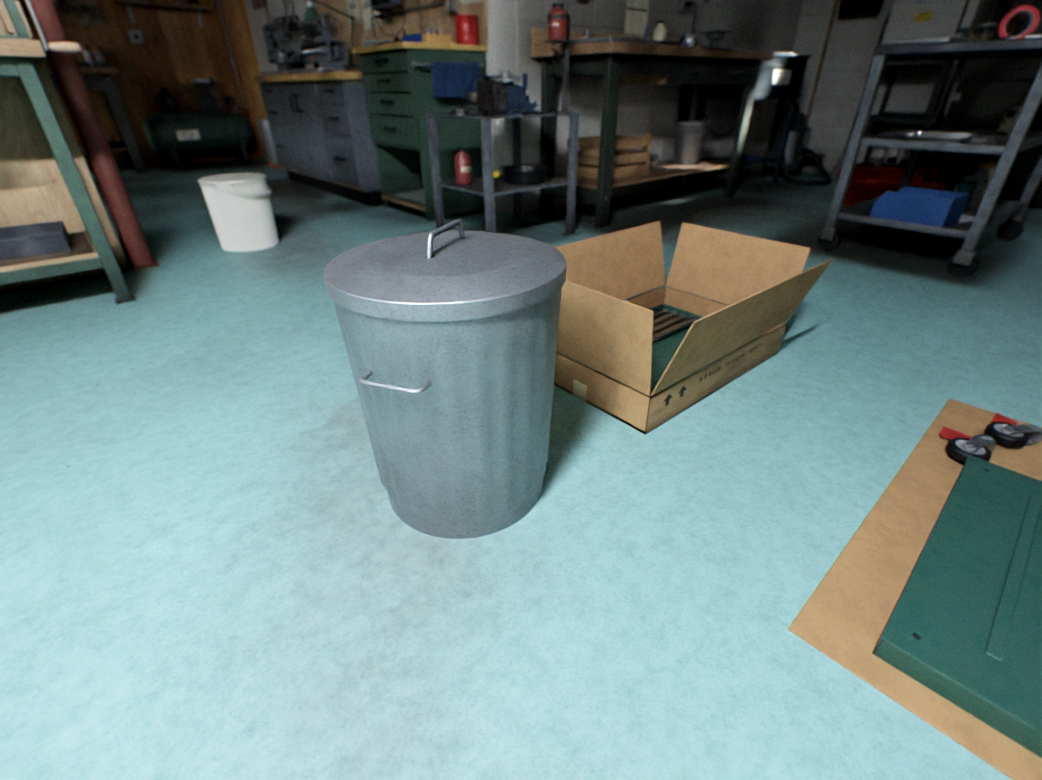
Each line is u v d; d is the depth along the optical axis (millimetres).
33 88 1633
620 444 1190
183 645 768
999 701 649
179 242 2771
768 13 4122
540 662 742
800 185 4202
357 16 3858
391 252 811
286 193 4030
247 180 2471
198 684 718
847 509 1004
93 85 4601
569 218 2820
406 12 3400
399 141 3056
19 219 2049
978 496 970
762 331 1427
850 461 1132
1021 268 2296
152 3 4853
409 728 667
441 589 850
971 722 665
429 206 3119
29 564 900
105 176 2179
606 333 1188
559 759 635
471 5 2930
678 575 872
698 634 778
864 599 824
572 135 2609
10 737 660
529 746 648
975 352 1585
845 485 1064
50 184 2068
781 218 3177
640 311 1074
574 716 678
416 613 812
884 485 1064
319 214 3358
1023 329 1730
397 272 732
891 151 4179
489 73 3032
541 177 2652
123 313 1902
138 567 893
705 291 1707
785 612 810
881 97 4186
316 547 930
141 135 5318
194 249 2649
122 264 2318
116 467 1129
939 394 1373
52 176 2063
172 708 690
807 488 1057
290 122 3990
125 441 1212
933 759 632
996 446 1169
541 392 861
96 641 774
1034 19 1864
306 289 2115
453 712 683
